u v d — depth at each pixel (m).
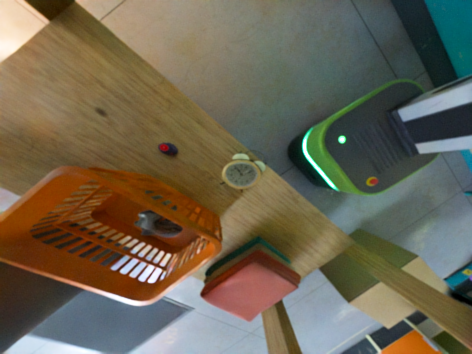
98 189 0.235
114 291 0.215
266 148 0.588
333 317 0.950
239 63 0.496
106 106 0.269
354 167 0.385
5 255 0.178
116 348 0.741
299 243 0.423
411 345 0.902
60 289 0.278
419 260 0.527
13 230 0.185
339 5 0.495
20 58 0.235
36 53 0.236
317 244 0.434
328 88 0.562
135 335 0.737
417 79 0.606
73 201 0.222
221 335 0.837
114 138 0.284
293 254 0.430
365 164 0.387
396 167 0.405
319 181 0.535
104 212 0.310
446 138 0.314
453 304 0.249
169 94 0.278
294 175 0.638
